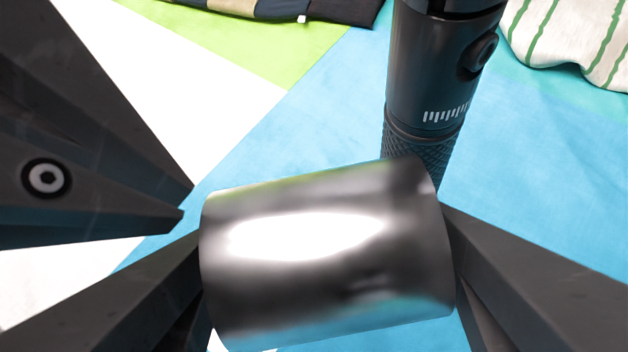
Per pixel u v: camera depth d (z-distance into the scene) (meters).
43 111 0.063
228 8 0.364
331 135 0.301
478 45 0.093
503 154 0.284
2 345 0.054
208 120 0.315
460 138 0.293
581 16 0.322
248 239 0.073
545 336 0.051
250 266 0.071
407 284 0.072
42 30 0.059
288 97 0.322
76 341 0.054
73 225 0.062
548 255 0.065
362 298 0.072
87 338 0.054
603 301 0.052
